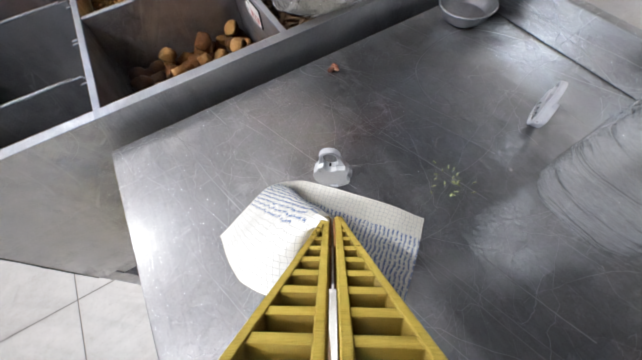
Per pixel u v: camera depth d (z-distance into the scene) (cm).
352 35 48.0
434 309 27.2
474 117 37.4
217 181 36.0
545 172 32.9
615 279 27.1
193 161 37.8
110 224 55.4
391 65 43.2
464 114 37.7
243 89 45.7
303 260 9.8
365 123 38.4
